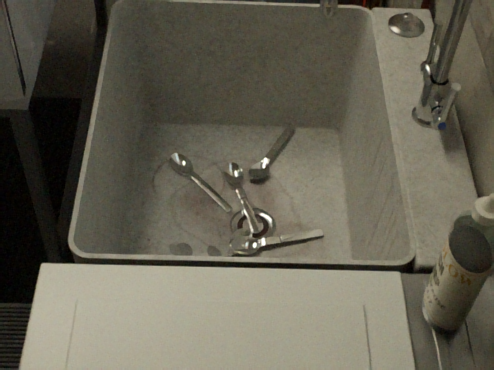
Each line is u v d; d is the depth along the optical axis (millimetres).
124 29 1467
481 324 1007
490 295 1038
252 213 1491
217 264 1059
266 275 816
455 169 1184
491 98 1140
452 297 923
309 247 1456
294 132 1656
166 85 1579
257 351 751
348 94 1577
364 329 772
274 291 803
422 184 1160
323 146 1633
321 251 1452
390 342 770
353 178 1487
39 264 2101
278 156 1608
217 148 1615
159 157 1591
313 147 1629
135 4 1438
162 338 755
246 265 1061
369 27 1437
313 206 1523
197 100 1608
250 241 1446
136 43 1502
